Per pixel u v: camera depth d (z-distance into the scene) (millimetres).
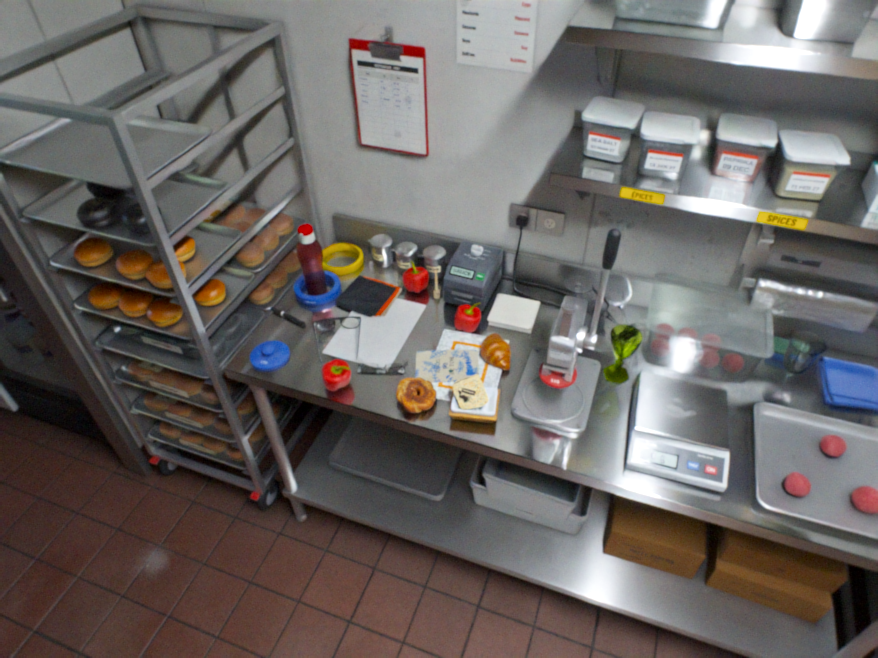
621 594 1925
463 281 1843
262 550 2264
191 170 2161
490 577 2189
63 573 2198
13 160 1536
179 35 1879
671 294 1847
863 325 1606
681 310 1872
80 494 2436
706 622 1861
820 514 1383
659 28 1195
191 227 1596
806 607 1816
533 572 1978
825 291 1606
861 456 1499
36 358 2522
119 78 1927
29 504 2403
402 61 1653
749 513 1387
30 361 2521
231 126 1652
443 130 1779
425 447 2312
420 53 1623
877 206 1297
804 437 1541
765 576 1844
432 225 2024
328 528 2329
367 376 1698
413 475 2221
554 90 1590
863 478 1452
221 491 2447
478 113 1706
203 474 2505
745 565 1855
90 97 1845
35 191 1748
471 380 1548
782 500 1410
